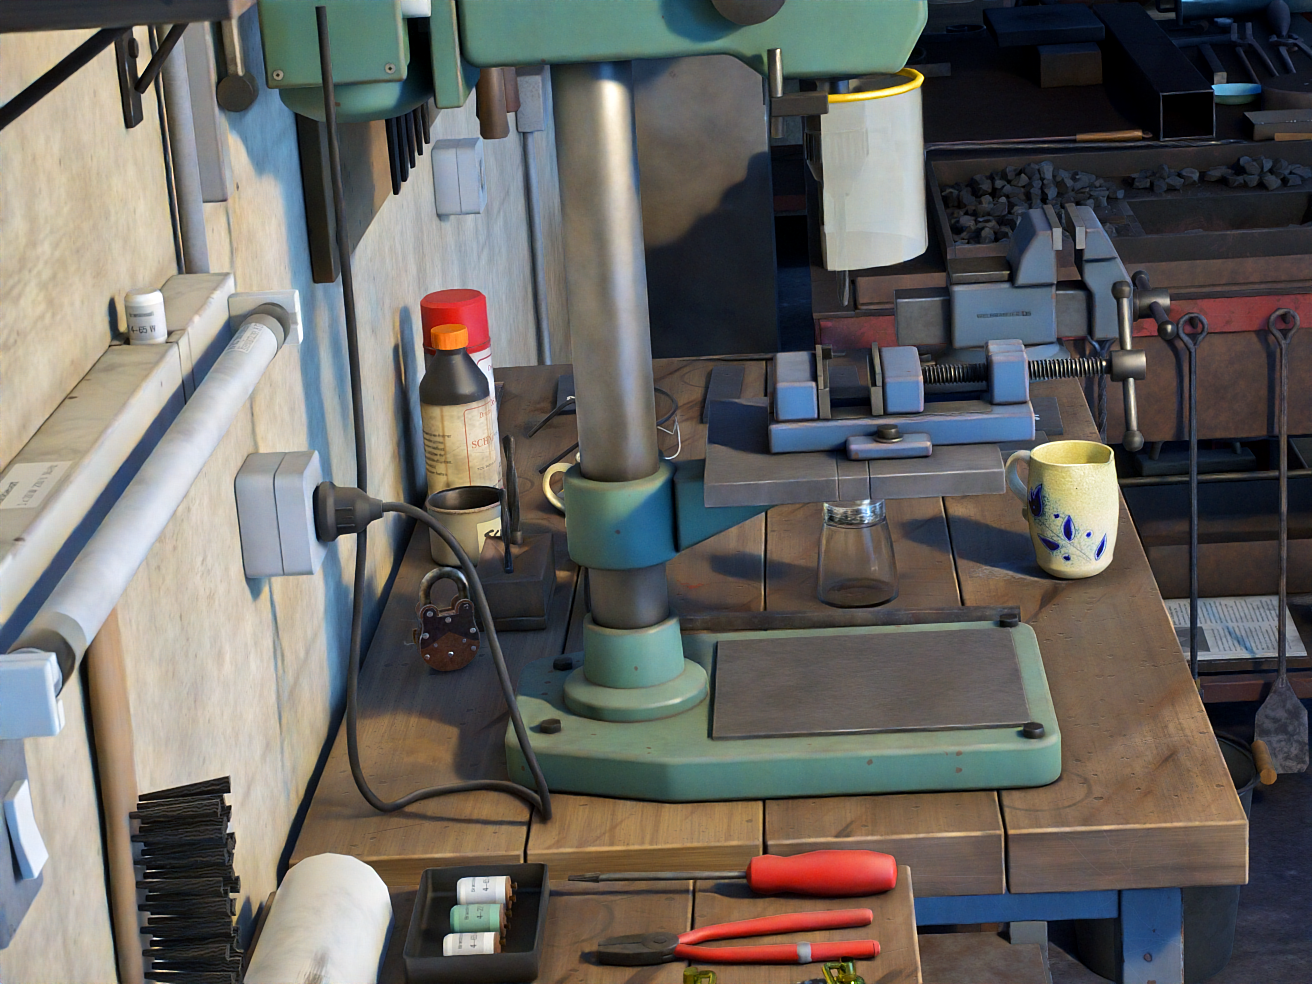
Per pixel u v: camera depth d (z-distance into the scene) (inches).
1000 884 75.54
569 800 78.79
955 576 94.33
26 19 38.03
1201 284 148.64
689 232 184.37
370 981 68.30
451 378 100.57
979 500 101.73
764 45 73.77
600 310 77.46
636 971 68.79
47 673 43.67
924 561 95.89
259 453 75.59
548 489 96.28
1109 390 144.36
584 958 69.63
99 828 58.41
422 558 99.67
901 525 99.67
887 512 101.15
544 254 164.79
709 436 79.99
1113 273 115.40
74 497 51.86
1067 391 114.34
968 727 78.15
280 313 65.60
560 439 112.61
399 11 72.32
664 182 183.38
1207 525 170.21
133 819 58.48
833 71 73.96
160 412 59.04
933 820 75.97
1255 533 169.77
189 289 65.73
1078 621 89.47
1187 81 181.77
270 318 64.88
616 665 80.52
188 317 63.09
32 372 55.07
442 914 72.29
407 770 81.61
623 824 77.02
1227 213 162.81
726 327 186.33
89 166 60.27
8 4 37.98
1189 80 182.06
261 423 77.69
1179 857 75.06
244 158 77.14
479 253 131.84
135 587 62.49
